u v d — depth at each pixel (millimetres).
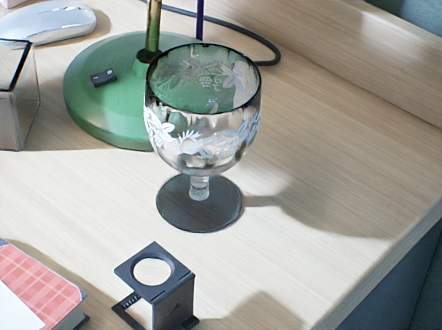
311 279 737
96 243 755
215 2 1008
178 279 658
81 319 694
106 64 886
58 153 834
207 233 769
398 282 937
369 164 842
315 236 772
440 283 1051
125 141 831
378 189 818
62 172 816
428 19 862
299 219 786
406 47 856
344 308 742
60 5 969
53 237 758
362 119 889
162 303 650
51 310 664
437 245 1021
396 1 877
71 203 788
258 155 844
